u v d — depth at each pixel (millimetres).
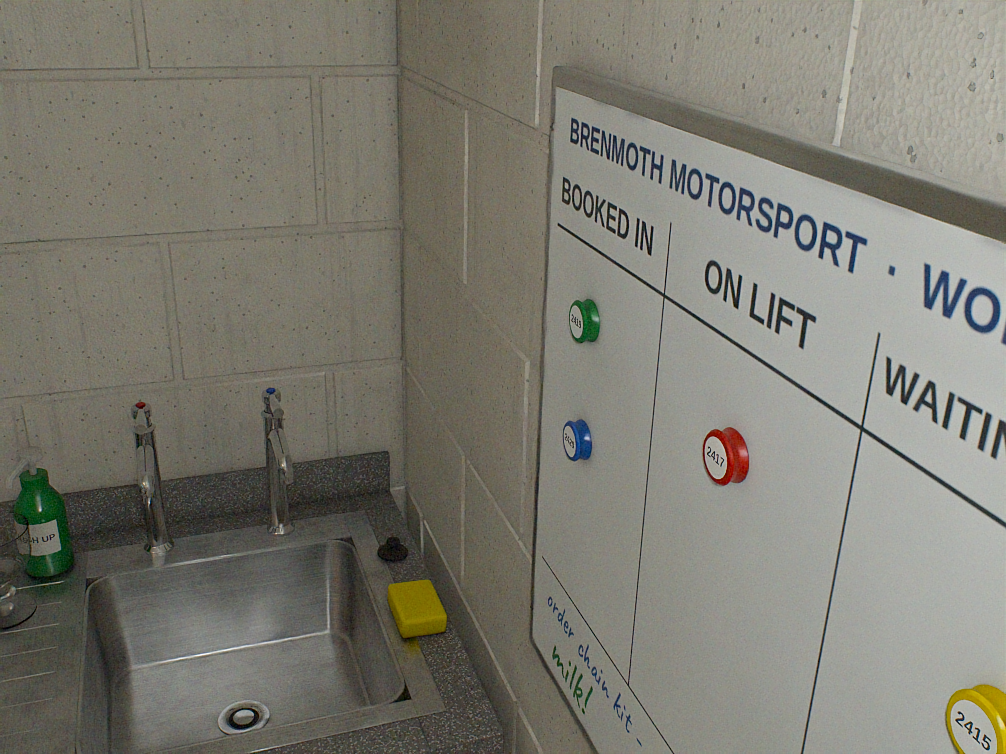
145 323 1453
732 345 622
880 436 499
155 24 1309
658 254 702
